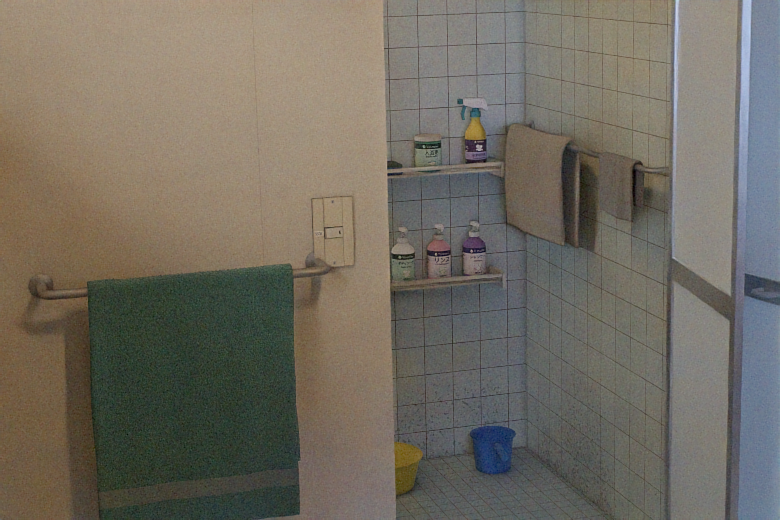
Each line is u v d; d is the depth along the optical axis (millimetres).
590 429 4533
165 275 2404
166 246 2473
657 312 4020
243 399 2469
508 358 5001
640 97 4009
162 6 2393
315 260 2539
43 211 2402
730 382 2980
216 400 2458
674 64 3247
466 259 4797
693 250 3199
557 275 4684
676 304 3341
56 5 2344
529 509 4519
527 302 4958
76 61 2370
